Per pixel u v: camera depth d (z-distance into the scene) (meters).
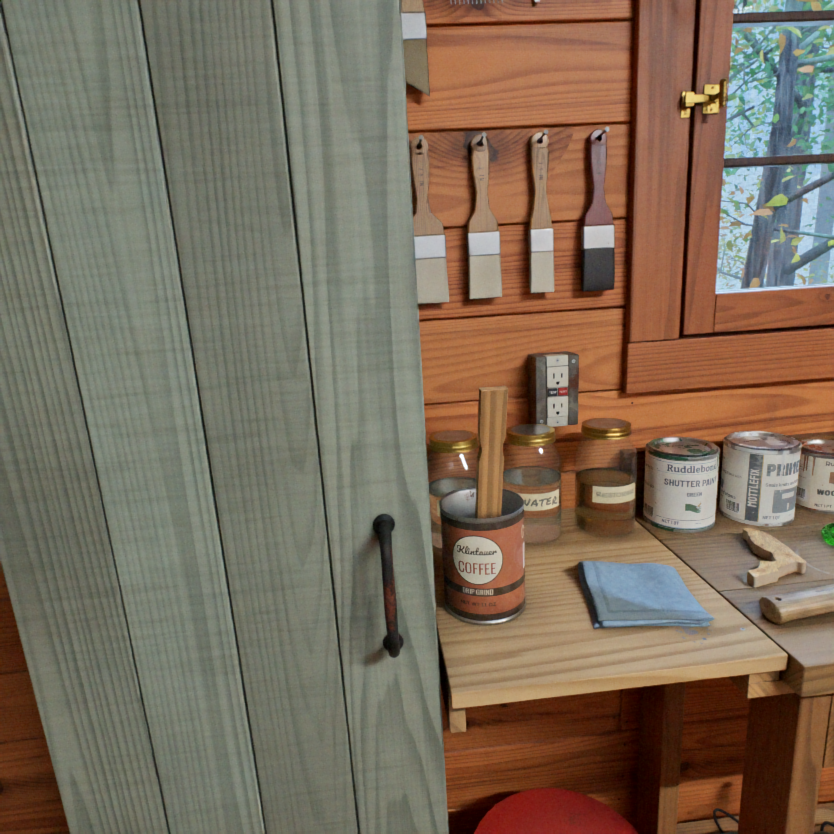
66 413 0.504
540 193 0.877
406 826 0.642
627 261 0.929
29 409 0.500
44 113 0.449
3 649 0.991
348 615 0.575
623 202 0.909
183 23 0.443
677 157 0.883
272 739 0.600
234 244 0.484
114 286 0.483
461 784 1.145
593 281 0.911
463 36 0.834
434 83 0.845
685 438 0.959
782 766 0.704
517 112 0.865
